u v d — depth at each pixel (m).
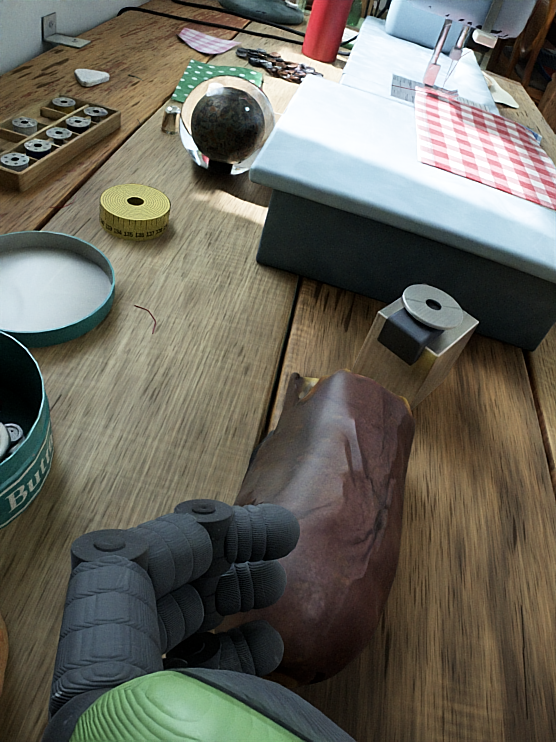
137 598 0.091
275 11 0.894
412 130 0.434
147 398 0.281
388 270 0.366
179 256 0.370
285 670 0.162
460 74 0.630
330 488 0.199
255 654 0.135
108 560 0.099
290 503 0.194
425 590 0.241
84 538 0.108
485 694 0.213
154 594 0.102
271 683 0.061
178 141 0.491
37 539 0.217
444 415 0.322
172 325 0.322
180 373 0.298
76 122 0.448
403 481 0.240
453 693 0.211
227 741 0.050
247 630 0.140
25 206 0.372
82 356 0.290
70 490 0.236
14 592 0.200
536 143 0.506
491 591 0.247
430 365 0.283
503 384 0.355
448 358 0.303
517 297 0.359
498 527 0.274
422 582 0.244
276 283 0.373
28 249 0.337
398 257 0.358
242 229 0.410
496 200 0.374
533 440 0.325
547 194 0.407
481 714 0.207
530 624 0.239
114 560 0.099
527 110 0.895
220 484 0.256
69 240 0.339
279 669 0.162
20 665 0.183
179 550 0.114
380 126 0.422
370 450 0.218
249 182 0.464
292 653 0.161
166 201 0.384
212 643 0.135
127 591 0.090
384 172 0.359
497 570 0.256
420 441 0.304
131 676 0.070
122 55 0.629
